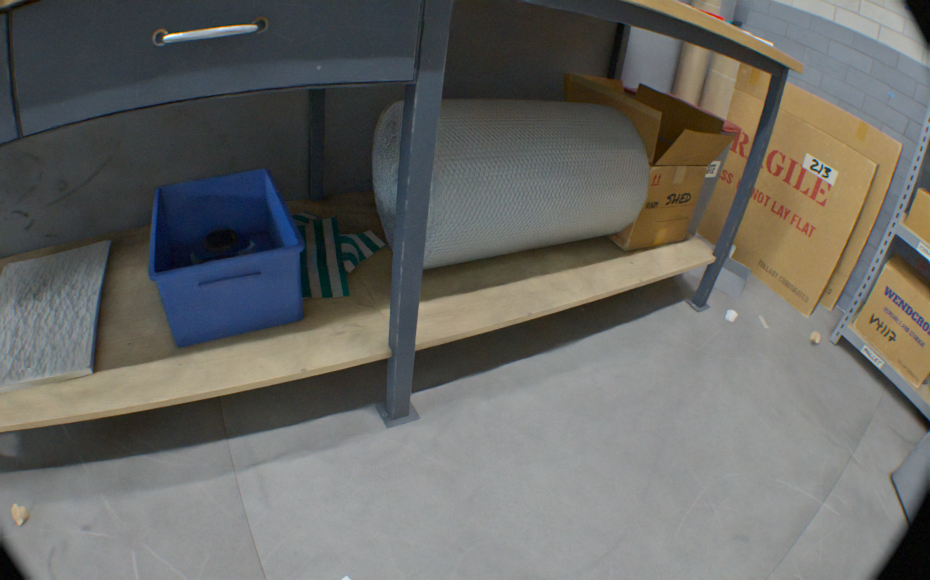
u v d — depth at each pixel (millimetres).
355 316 957
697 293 1467
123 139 1005
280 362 822
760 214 1648
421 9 540
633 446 977
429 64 591
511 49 1420
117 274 951
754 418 1056
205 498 741
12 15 276
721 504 832
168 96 447
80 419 619
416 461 905
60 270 890
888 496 762
